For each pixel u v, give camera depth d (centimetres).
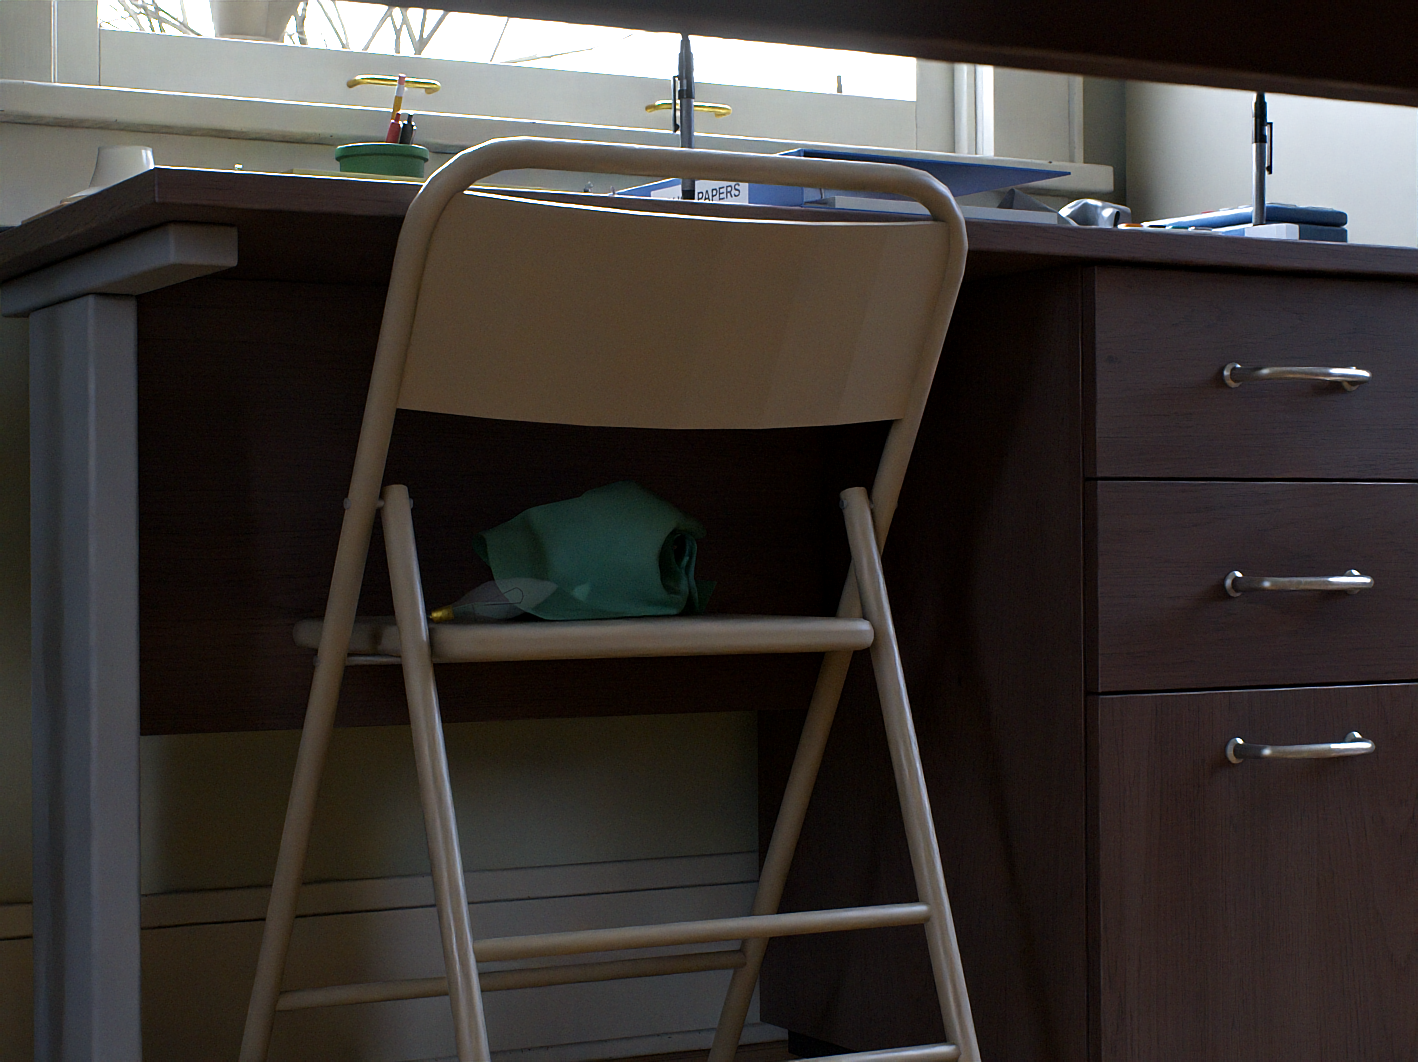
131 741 204.2
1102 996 213.9
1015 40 70.0
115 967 203.5
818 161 193.4
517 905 254.7
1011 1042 224.6
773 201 202.5
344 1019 246.1
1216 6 73.3
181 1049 238.6
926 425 235.5
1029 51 70.3
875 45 68.9
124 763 203.9
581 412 191.9
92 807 202.9
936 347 205.6
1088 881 215.3
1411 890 230.0
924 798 203.2
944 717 233.2
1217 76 73.8
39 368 215.3
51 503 212.3
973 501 229.1
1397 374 229.6
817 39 68.0
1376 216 254.3
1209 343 219.7
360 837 248.9
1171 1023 217.3
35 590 216.7
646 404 193.7
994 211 209.8
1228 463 220.6
